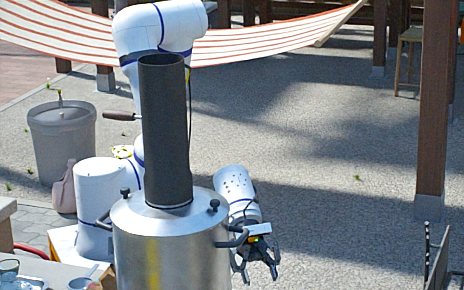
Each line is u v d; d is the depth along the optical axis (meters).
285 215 4.455
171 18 2.503
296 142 5.388
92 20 5.003
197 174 4.978
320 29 4.223
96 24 4.938
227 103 6.118
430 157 4.218
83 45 4.616
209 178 4.920
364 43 7.470
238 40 4.534
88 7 9.131
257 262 4.014
